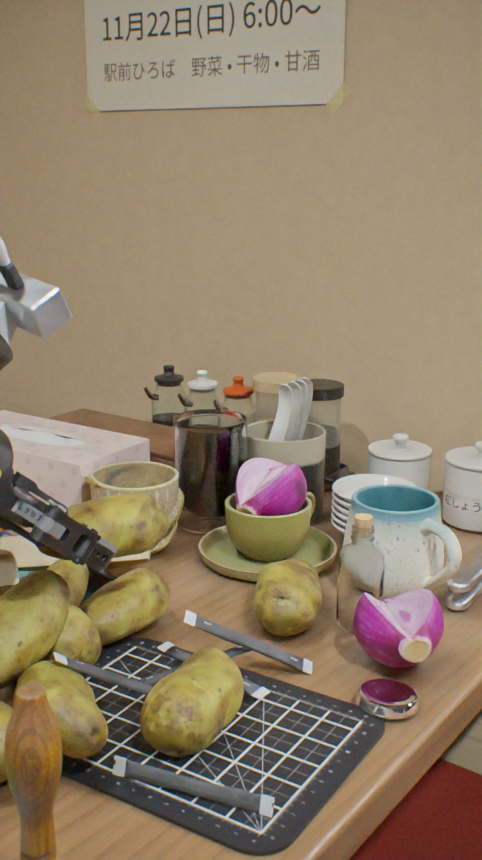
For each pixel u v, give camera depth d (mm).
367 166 1148
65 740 602
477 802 1041
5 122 1489
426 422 1175
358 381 1219
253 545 935
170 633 822
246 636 751
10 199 1520
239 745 660
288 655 756
